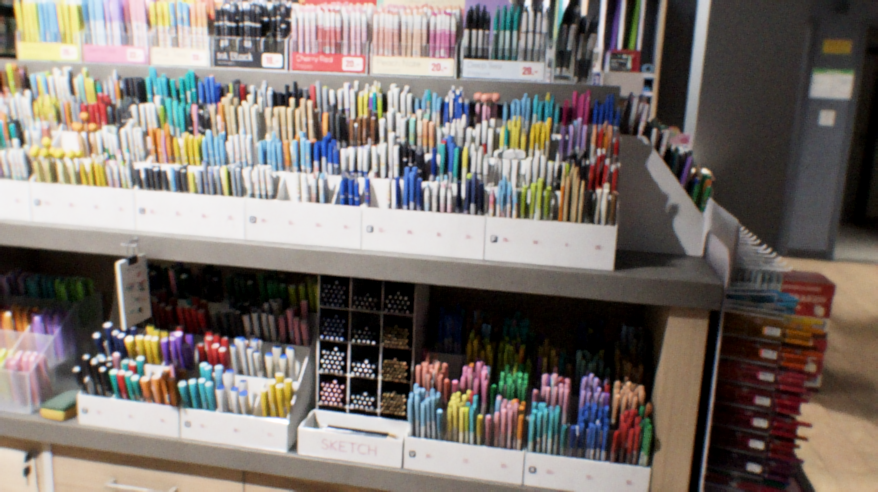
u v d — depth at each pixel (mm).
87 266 2169
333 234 1526
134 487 1684
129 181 1588
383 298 1617
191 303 1795
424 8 1725
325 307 1643
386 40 1719
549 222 1440
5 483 1783
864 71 8950
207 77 1676
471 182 1470
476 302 1972
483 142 1543
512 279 1438
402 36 1709
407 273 1475
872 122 8942
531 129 1531
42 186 1630
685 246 1611
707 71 3687
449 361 1735
